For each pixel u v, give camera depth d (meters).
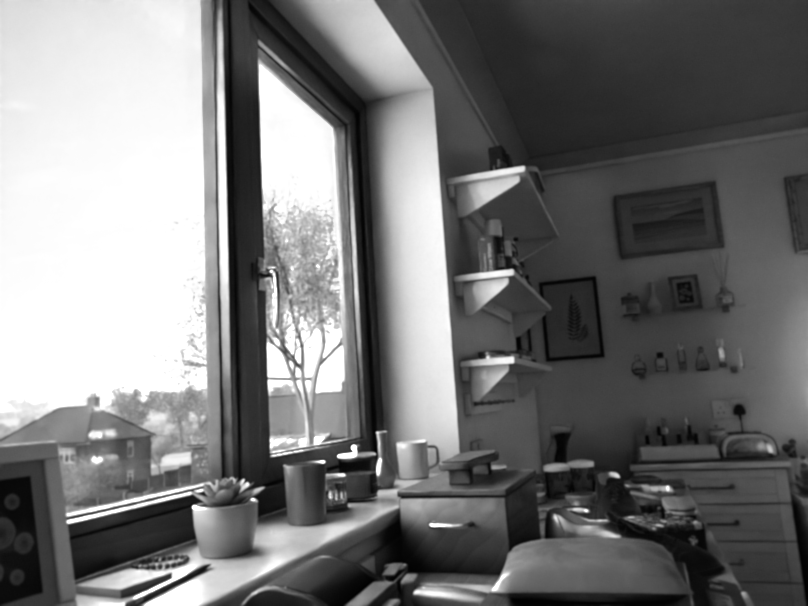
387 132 2.036
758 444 2.821
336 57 1.794
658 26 2.271
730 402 3.064
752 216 3.146
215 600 0.725
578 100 2.809
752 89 2.808
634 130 3.174
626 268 3.300
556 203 3.452
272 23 1.527
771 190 3.134
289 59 1.619
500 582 0.851
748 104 2.957
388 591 0.698
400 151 2.014
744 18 2.255
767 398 3.031
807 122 3.106
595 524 1.200
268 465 1.328
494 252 1.986
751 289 3.108
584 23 2.224
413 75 1.920
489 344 2.397
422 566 1.206
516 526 1.222
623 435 3.207
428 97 2.006
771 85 2.781
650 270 3.262
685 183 3.261
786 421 2.995
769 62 2.578
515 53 2.391
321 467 1.163
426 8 1.978
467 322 2.105
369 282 1.935
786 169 3.125
